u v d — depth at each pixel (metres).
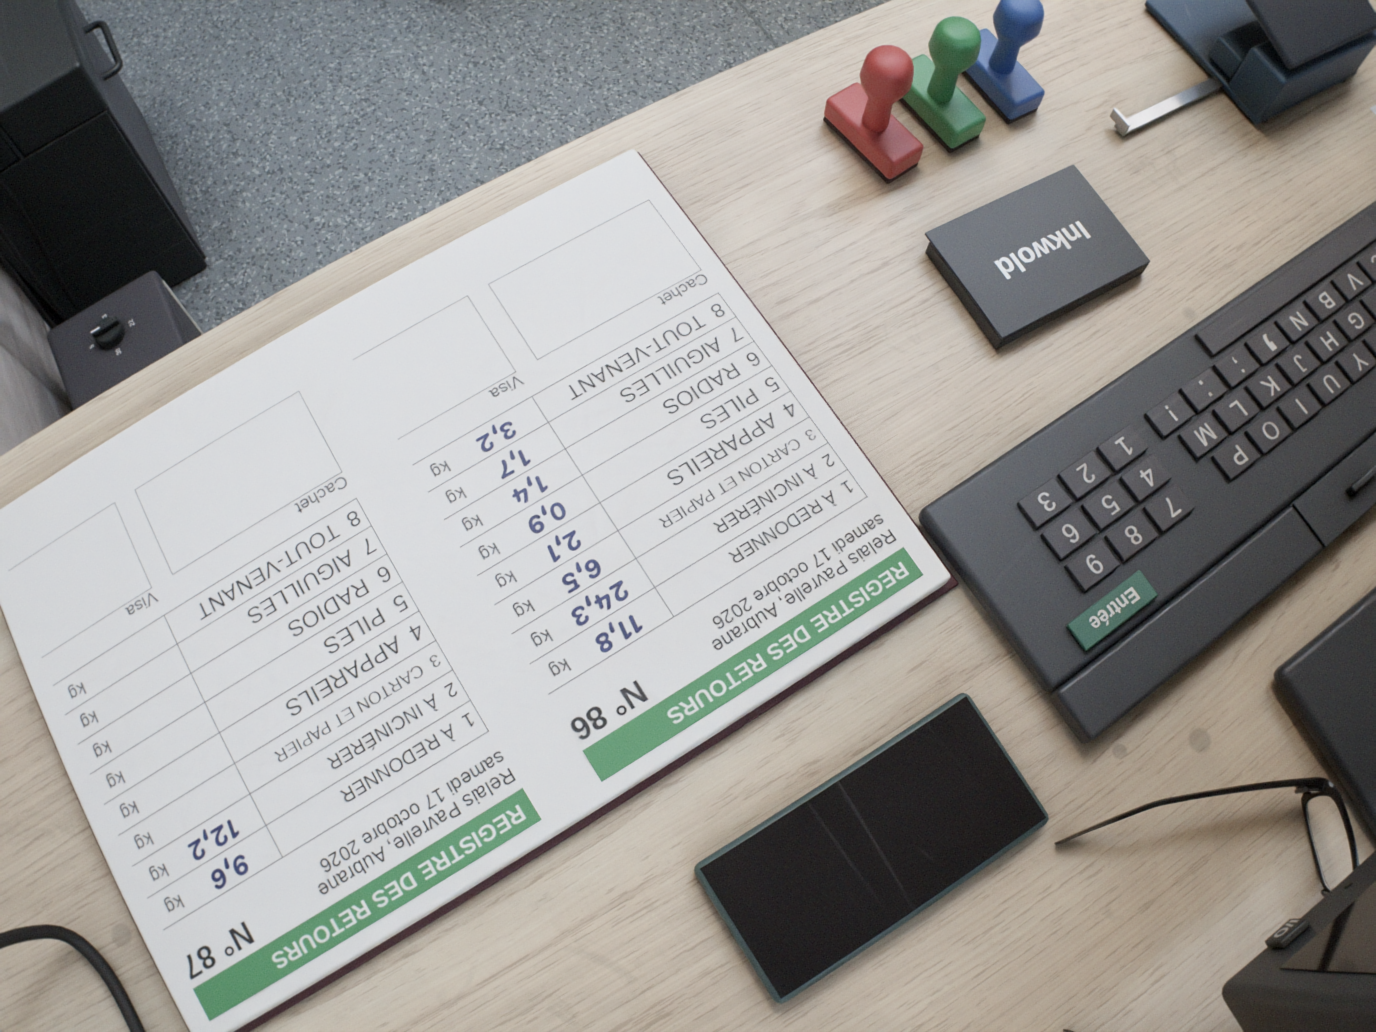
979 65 0.624
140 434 0.539
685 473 0.542
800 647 0.517
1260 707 0.530
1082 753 0.520
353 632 0.512
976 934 0.493
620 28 1.568
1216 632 0.522
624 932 0.488
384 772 0.493
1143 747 0.522
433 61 1.540
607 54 1.551
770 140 0.623
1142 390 0.565
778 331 0.584
